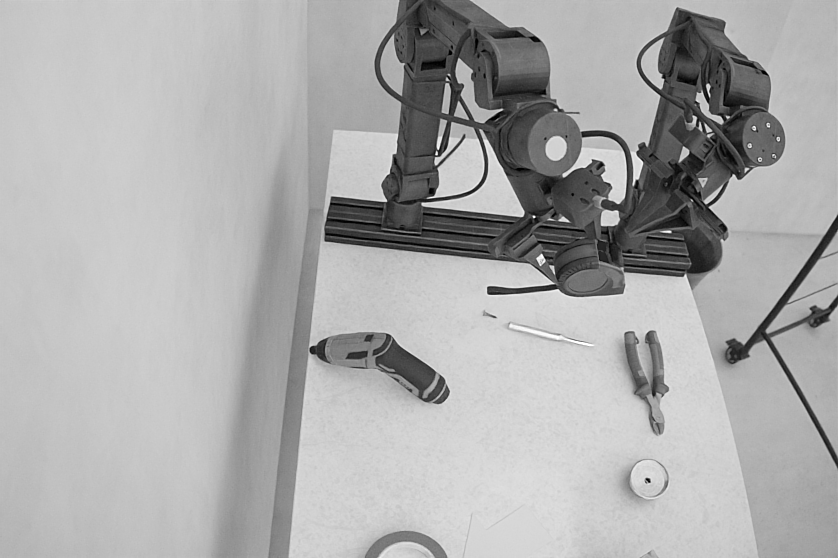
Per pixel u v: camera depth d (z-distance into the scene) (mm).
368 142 1375
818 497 1469
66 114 349
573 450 879
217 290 813
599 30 1764
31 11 291
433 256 1152
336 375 966
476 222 1162
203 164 706
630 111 1957
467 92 1941
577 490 830
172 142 578
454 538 779
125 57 438
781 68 1790
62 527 329
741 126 639
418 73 890
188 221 654
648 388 935
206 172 723
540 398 946
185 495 642
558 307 1078
